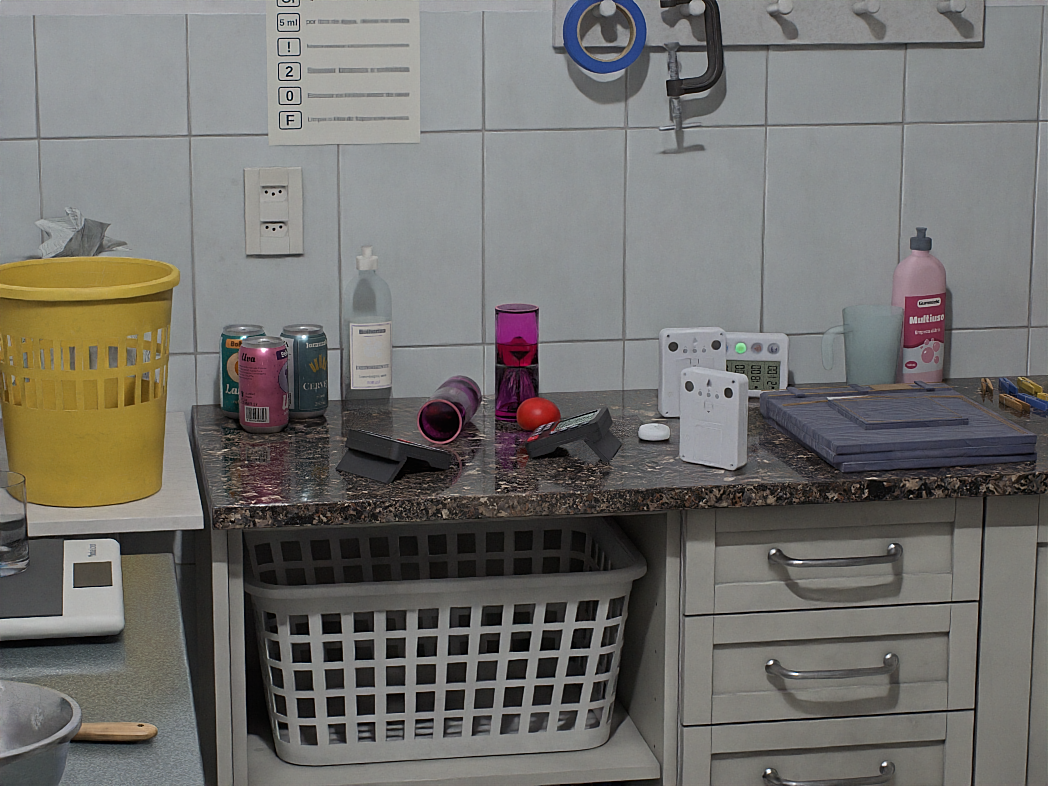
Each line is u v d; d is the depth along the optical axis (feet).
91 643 8.222
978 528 10.495
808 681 10.539
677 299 11.851
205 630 10.823
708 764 10.513
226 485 10.107
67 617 8.178
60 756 6.594
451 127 11.498
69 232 10.922
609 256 11.752
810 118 11.776
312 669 10.421
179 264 11.420
